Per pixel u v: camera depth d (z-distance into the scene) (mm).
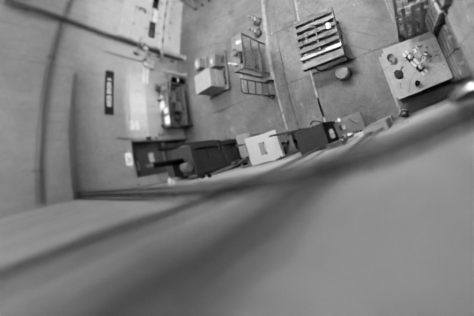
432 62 4352
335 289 196
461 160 691
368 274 234
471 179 511
